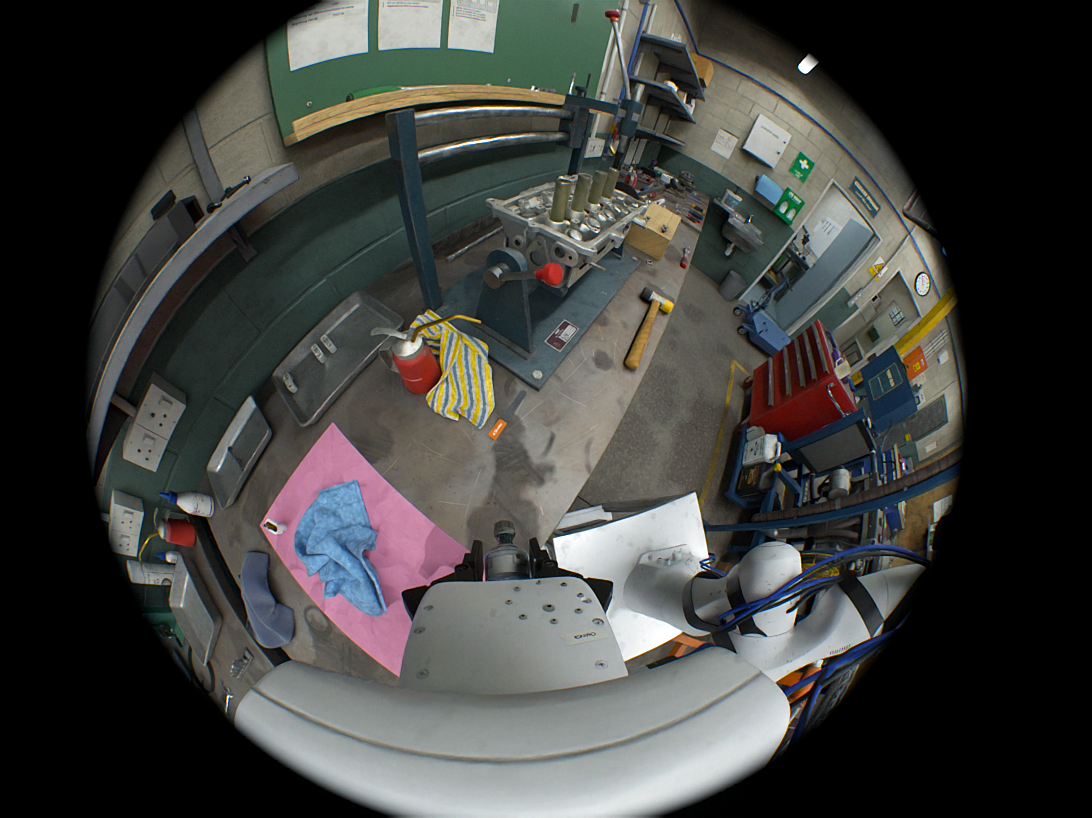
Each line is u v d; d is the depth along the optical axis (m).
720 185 1.553
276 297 0.347
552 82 0.407
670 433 1.460
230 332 0.275
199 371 0.226
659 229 0.699
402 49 0.126
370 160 0.326
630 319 0.593
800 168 0.755
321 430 0.390
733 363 1.832
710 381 1.694
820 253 1.647
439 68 0.214
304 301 0.420
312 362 0.446
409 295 0.554
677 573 0.376
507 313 0.432
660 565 0.430
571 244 0.323
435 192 0.532
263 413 0.379
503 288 0.387
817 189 0.759
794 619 0.110
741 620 0.157
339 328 0.492
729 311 2.193
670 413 1.524
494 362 0.494
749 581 0.186
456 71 0.241
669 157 1.663
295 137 0.128
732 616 0.179
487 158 0.566
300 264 0.359
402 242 0.569
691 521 0.529
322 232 0.358
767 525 0.742
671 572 0.388
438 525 0.355
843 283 1.107
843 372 0.667
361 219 0.419
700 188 1.729
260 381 0.398
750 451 1.201
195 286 0.157
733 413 1.593
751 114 0.699
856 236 0.759
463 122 0.405
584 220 0.429
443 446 0.412
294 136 0.127
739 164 1.230
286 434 0.372
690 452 1.415
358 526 0.328
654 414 1.507
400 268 0.597
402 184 0.262
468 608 0.095
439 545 0.341
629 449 1.388
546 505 0.388
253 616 0.162
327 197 0.312
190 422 0.224
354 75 0.126
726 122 0.955
